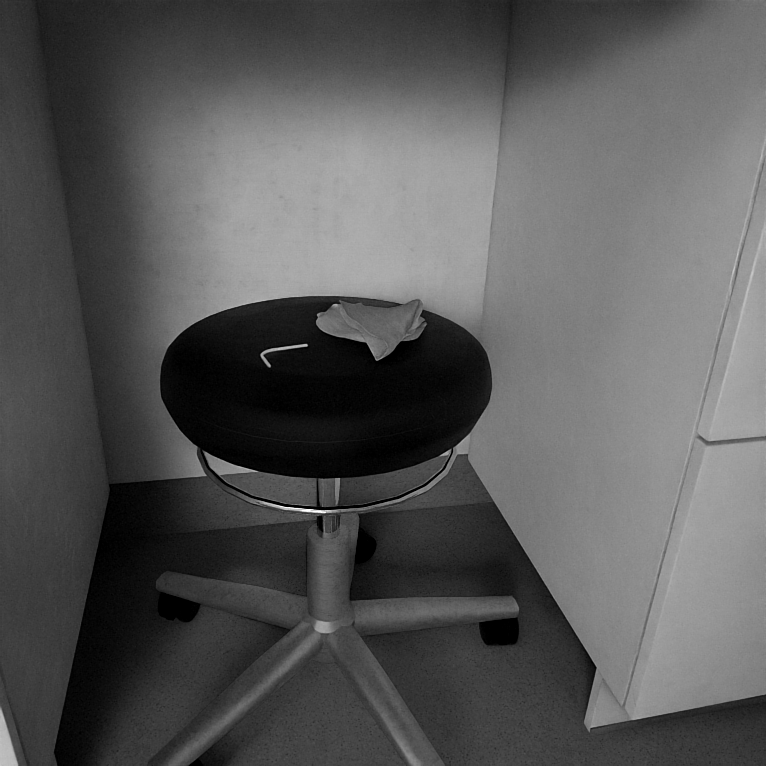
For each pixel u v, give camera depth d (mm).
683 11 623
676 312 664
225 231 1028
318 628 875
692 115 622
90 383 1057
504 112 1029
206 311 1073
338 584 856
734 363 601
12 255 702
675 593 711
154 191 983
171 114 946
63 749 841
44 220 838
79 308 1011
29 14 816
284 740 866
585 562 872
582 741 878
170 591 982
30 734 656
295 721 891
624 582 784
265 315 787
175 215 1003
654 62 670
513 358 1055
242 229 1032
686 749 871
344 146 1013
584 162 813
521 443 1046
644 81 688
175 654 983
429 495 1310
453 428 650
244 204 1018
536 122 928
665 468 696
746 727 903
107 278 1020
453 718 904
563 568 933
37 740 676
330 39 949
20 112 758
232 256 1046
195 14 902
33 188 796
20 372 706
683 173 640
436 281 1133
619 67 729
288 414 601
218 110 957
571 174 845
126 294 1036
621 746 873
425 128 1027
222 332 740
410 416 618
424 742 764
